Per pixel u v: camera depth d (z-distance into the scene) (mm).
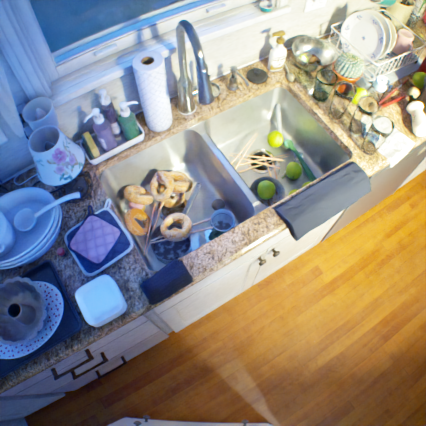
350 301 1861
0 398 1003
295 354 1745
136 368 1710
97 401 1632
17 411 1304
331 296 1874
